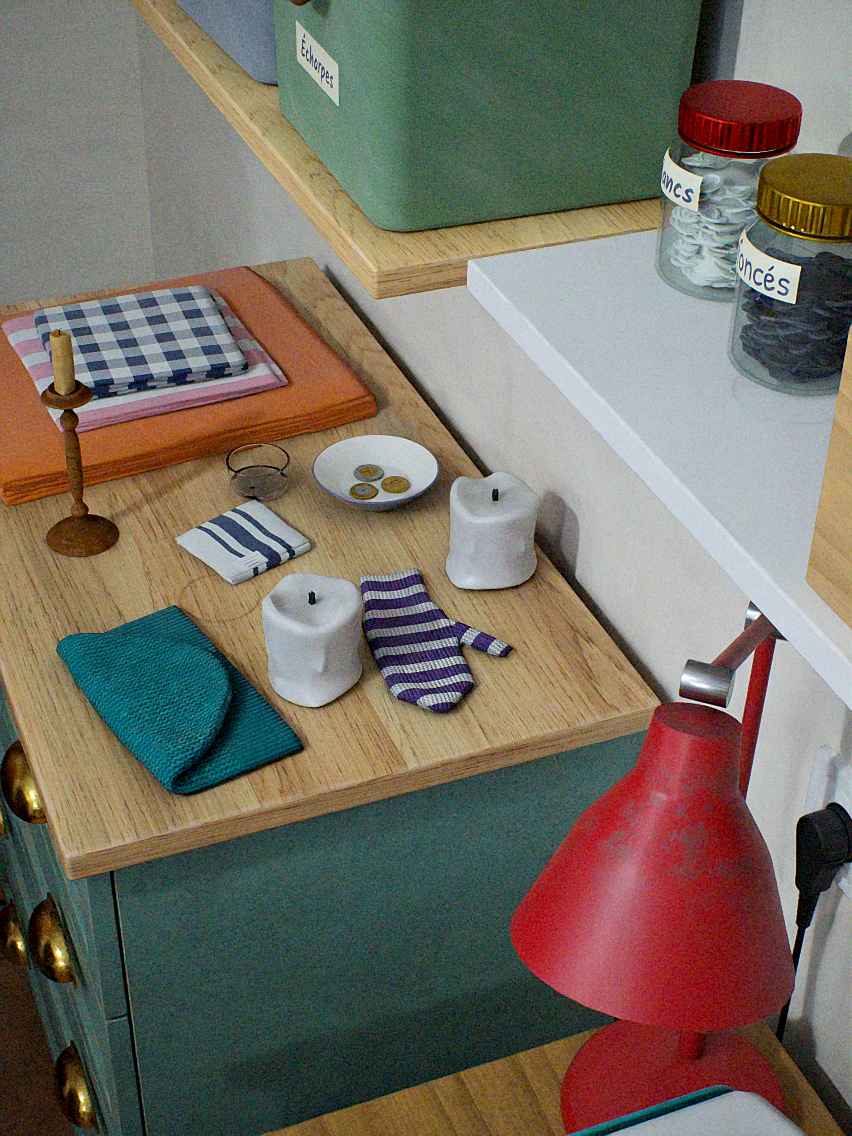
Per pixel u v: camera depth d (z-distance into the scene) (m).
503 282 0.936
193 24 1.344
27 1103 2.064
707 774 0.780
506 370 1.517
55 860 1.396
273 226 2.094
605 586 1.419
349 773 1.243
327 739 1.271
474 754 1.267
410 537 1.479
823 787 1.142
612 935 0.776
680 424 0.822
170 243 2.626
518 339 0.915
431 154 1.022
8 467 1.509
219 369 1.602
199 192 2.396
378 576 1.422
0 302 2.704
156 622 1.364
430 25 0.974
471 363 1.590
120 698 1.272
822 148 1.007
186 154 2.420
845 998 1.191
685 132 0.889
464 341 1.595
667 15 1.023
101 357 1.604
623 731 1.314
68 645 1.320
